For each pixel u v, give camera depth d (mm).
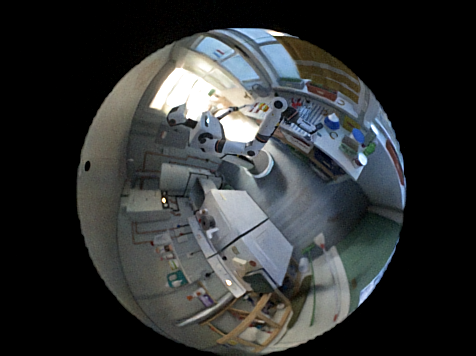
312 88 244
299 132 526
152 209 821
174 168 1322
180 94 1900
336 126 302
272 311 454
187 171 1526
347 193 769
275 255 836
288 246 1144
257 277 564
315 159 760
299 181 1279
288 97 518
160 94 876
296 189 1310
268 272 622
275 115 271
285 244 1148
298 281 763
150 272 417
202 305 444
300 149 858
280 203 1471
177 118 366
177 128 1049
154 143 997
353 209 680
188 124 490
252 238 915
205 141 509
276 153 1508
